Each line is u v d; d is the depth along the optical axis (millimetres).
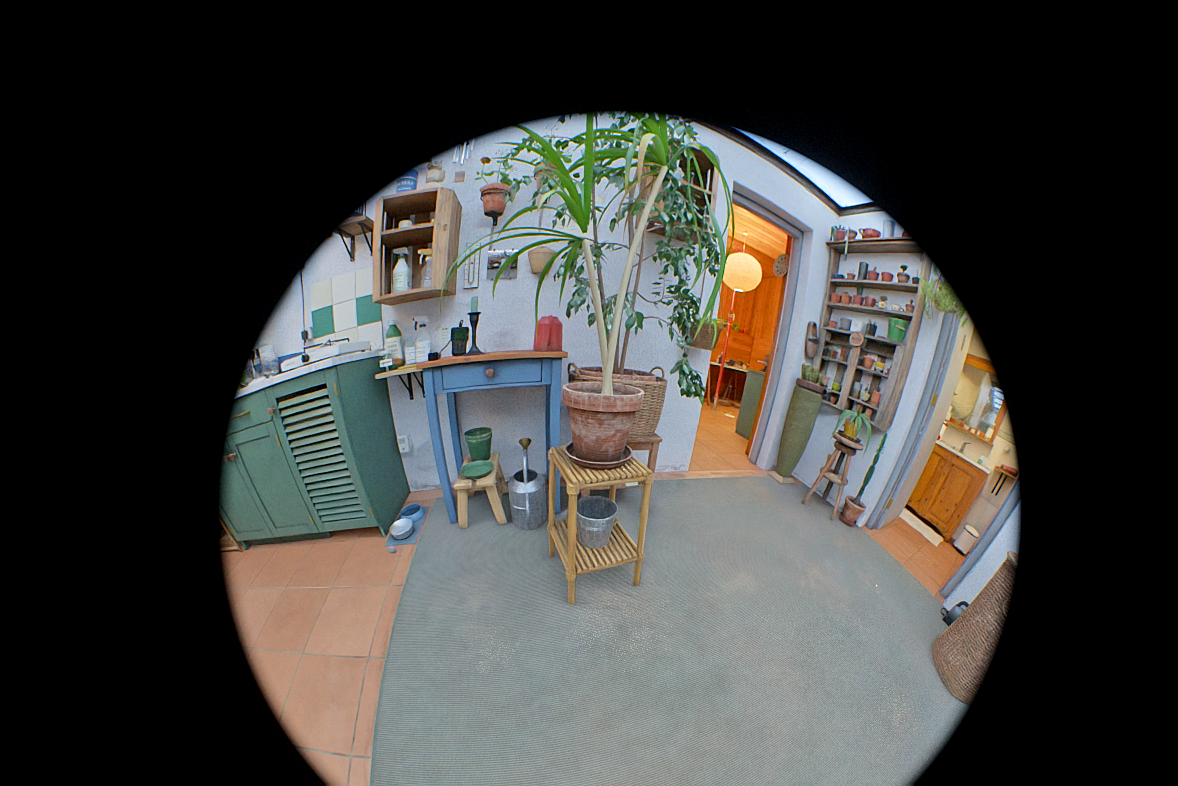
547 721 588
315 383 580
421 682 590
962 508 1369
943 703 477
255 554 712
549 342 940
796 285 1382
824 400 1665
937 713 455
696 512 1509
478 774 427
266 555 739
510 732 542
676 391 1595
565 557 900
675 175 694
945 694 503
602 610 930
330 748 324
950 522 1499
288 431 603
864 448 1483
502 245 858
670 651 813
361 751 362
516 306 1070
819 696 641
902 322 888
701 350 1473
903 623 853
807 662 758
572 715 613
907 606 940
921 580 1113
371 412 913
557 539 970
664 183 629
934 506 1669
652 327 1325
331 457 762
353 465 815
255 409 476
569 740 552
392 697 521
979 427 1240
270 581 643
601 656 781
